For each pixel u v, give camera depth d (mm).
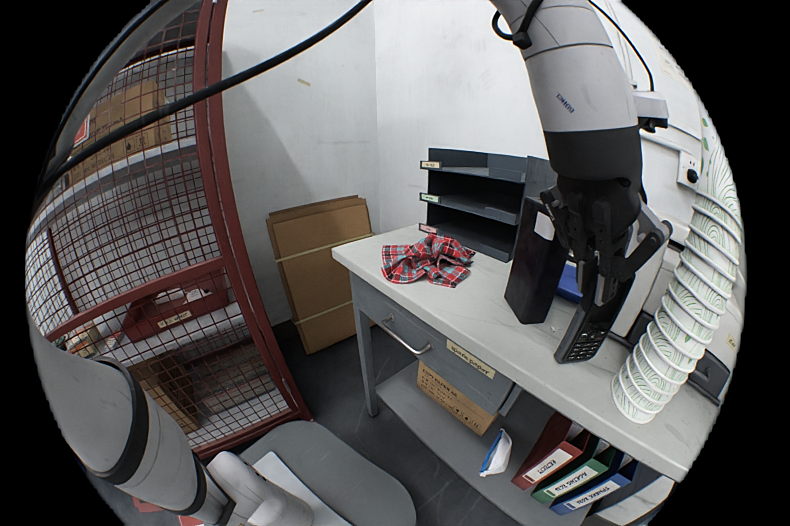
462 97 726
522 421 656
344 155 1112
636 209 96
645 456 99
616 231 121
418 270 433
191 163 697
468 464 557
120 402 67
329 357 1186
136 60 292
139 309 542
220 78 304
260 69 72
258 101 756
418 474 665
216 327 516
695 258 83
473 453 587
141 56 299
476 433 647
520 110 589
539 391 213
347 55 868
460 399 658
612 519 229
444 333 319
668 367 105
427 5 597
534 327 286
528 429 624
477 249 510
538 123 563
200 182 752
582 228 154
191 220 758
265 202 968
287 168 968
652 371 122
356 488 425
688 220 278
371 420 874
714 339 87
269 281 1122
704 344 71
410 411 745
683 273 99
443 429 675
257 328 584
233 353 899
